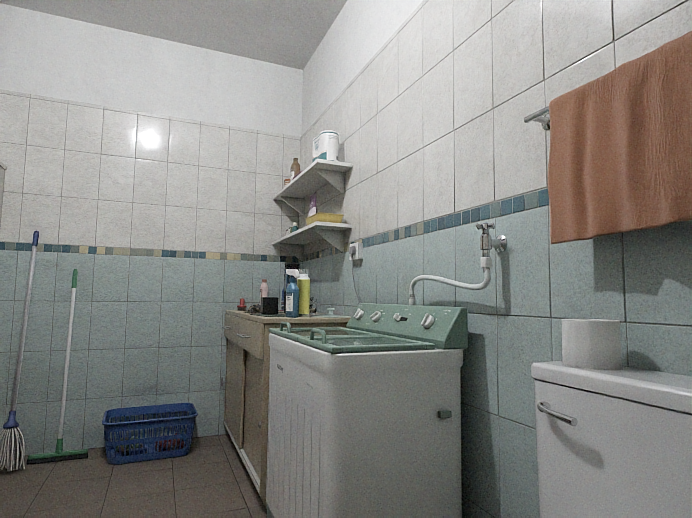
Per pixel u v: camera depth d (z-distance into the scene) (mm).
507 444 1281
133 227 2906
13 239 2645
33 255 2635
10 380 2588
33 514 1903
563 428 901
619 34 1018
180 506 1991
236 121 3236
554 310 1150
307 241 3020
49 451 2635
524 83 1284
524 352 1238
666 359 893
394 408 1268
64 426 2674
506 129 1344
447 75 1643
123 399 2808
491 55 1422
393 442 1258
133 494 2103
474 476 1405
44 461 2476
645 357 931
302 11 2759
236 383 2649
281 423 1644
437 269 1645
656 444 733
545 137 1205
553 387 927
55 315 2699
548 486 930
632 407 772
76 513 1916
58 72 2813
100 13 2805
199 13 2792
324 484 1214
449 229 1588
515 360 1267
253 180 3242
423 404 1306
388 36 2127
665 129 832
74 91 2840
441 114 1667
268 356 1988
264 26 2918
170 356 2934
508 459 1275
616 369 889
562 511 896
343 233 2499
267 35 3018
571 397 886
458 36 1591
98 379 2762
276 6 2715
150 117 2998
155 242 2951
